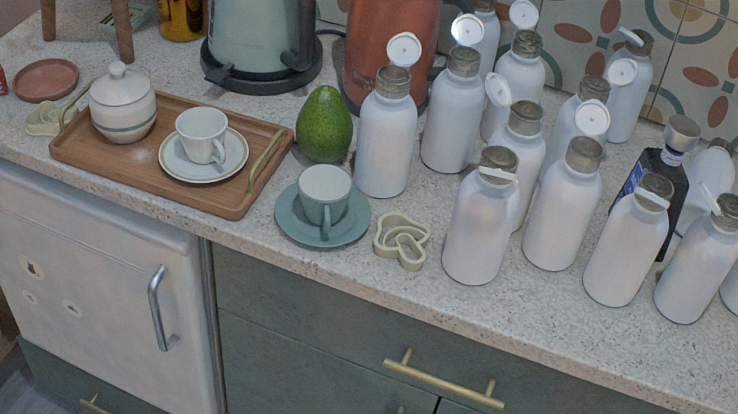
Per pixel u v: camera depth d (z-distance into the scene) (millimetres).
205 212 860
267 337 982
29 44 1119
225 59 1011
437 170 912
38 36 1136
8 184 1017
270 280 892
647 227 681
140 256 973
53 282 1153
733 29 850
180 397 1216
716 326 742
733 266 749
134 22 1136
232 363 1075
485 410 871
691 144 704
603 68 990
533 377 790
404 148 829
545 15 982
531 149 759
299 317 916
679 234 844
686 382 691
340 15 1144
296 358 984
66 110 920
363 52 918
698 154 863
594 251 761
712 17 856
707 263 676
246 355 1040
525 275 798
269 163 893
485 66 980
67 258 1076
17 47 1114
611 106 931
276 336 970
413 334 836
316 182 847
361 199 863
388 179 856
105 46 1112
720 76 903
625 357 717
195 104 976
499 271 802
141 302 1056
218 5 972
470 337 769
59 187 982
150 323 1086
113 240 979
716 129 956
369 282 790
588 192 720
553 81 1044
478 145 955
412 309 782
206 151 879
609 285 743
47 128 948
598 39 965
